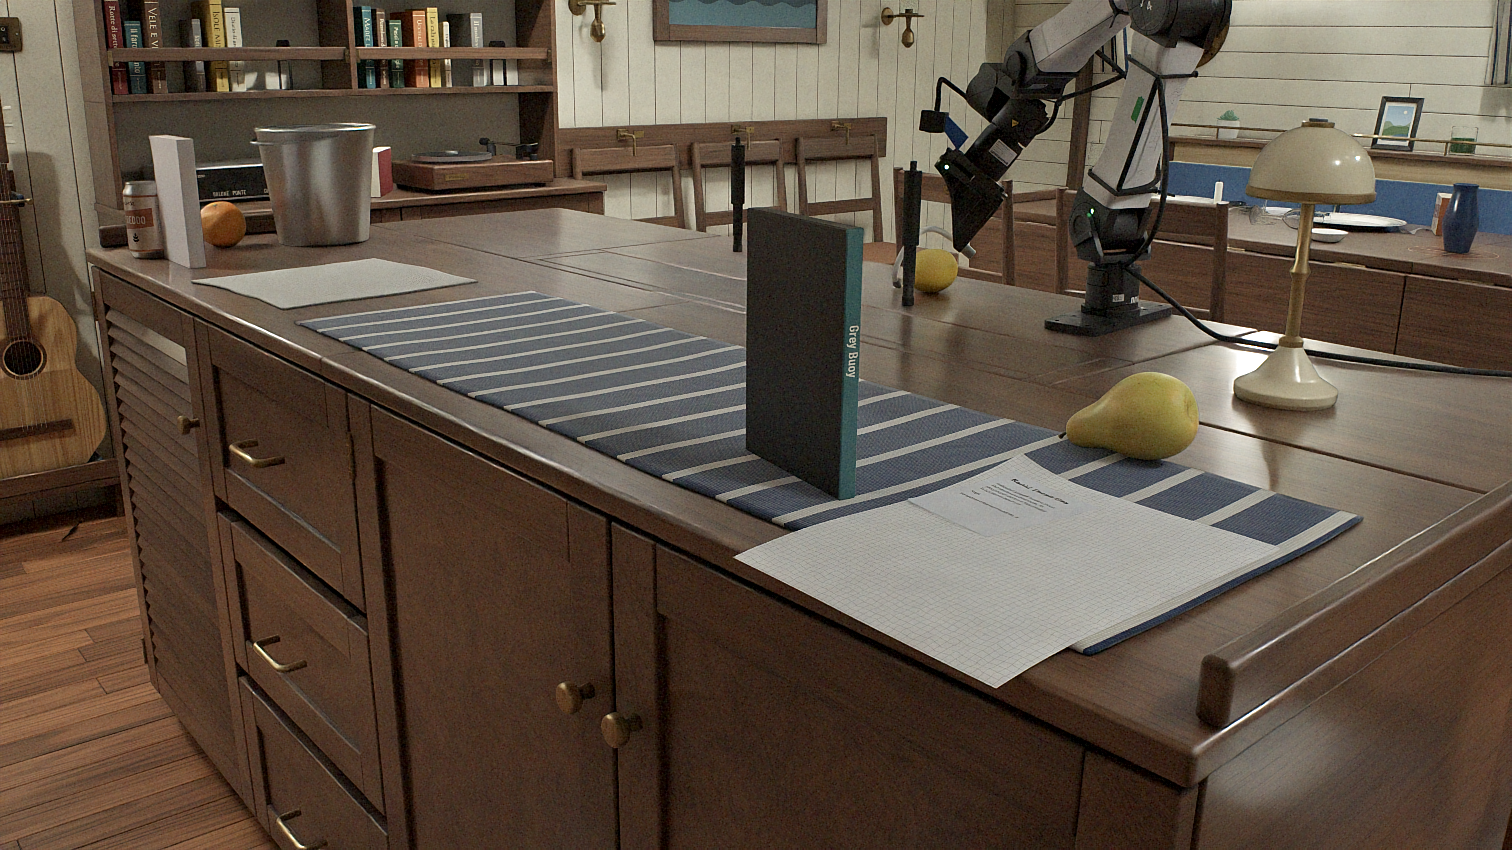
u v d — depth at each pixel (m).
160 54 3.050
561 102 4.061
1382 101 4.171
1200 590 0.730
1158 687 0.623
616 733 0.921
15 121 3.055
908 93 5.093
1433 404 1.147
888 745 0.742
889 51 4.970
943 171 1.634
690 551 0.842
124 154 3.227
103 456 3.375
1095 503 0.876
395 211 3.288
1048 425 1.071
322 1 3.429
